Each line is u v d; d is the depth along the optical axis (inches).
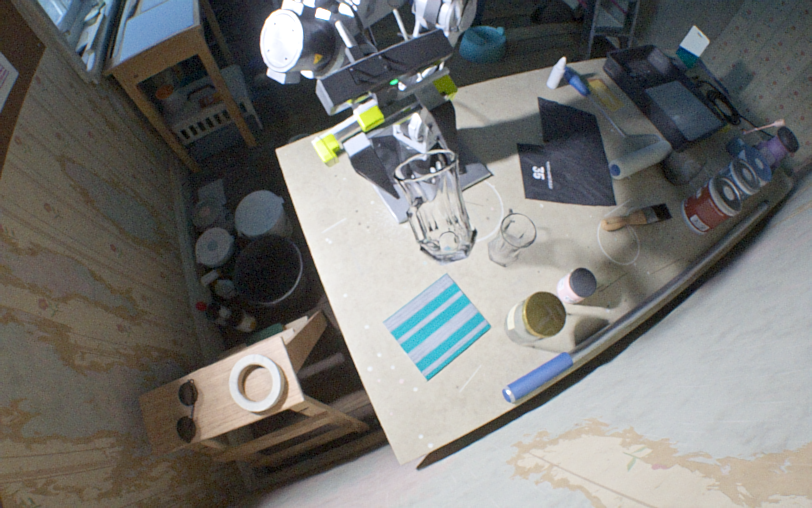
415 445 20.59
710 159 29.96
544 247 25.53
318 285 56.67
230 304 55.20
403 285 24.33
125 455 22.26
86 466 17.52
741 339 11.30
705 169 29.35
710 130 28.91
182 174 60.53
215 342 49.74
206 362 44.96
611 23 81.11
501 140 29.12
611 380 18.76
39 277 19.81
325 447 47.77
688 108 30.40
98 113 34.88
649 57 34.97
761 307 12.36
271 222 52.28
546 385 21.94
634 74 33.90
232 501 34.43
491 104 30.71
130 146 42.81
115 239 33.35
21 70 19.39
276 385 24.48
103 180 33.59
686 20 59.42
